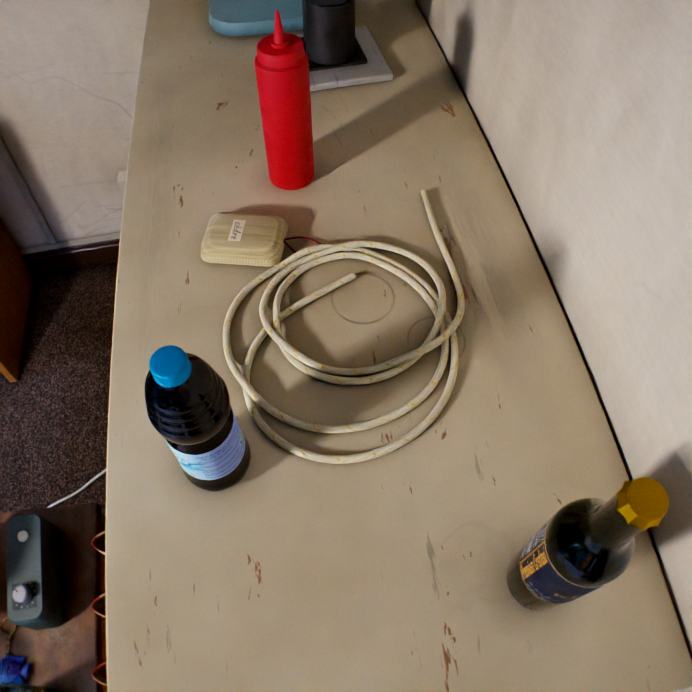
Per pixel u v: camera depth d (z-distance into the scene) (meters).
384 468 0.499
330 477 0.495
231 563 0.457
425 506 0.481
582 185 0.514
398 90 0.780
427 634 0.428
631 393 0.481
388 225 0.645
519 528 0.470
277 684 0.409
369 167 0.696
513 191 0.676
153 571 0.453
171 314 0.585
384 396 0.535
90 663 0.701
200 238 0.638
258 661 0.418
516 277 0.607
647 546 0.458
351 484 0.492
